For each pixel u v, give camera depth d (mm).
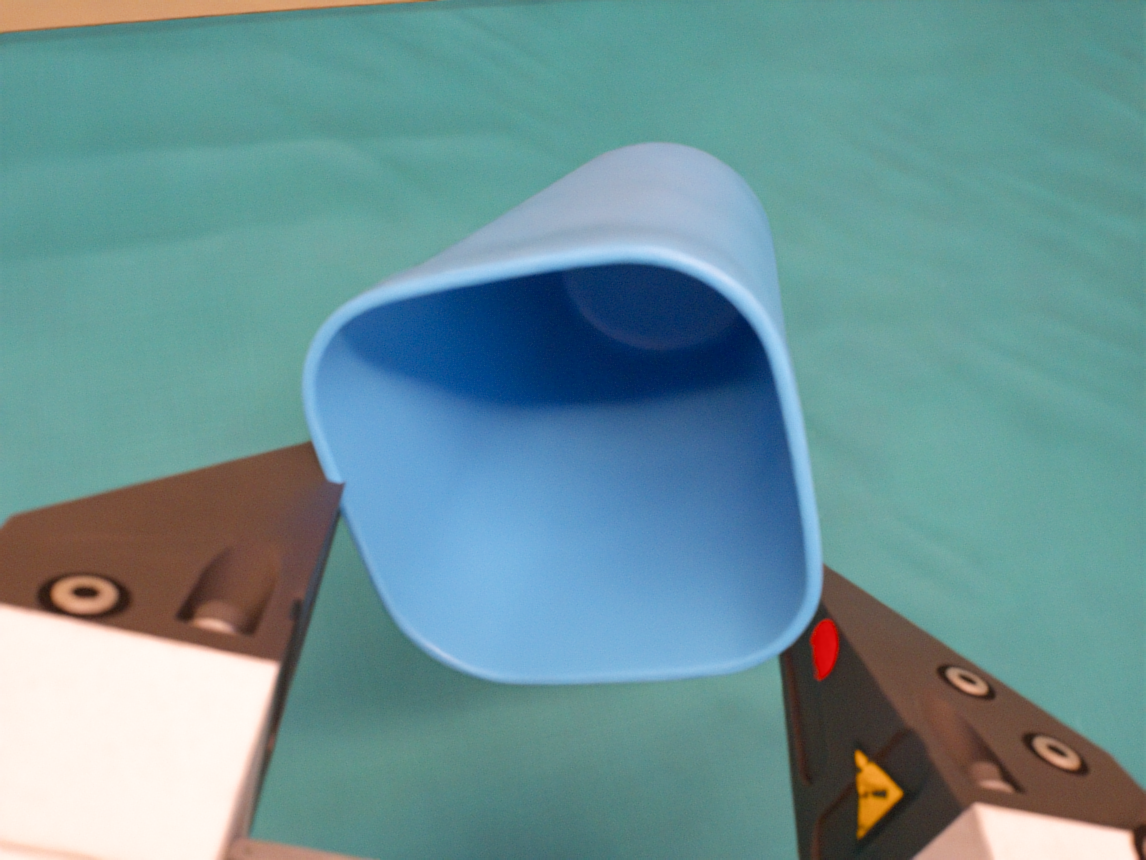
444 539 154
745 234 141
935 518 309
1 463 268
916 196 361
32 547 93
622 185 148
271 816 245
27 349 282
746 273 113
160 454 276
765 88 369
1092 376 342
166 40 333
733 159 353
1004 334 342
